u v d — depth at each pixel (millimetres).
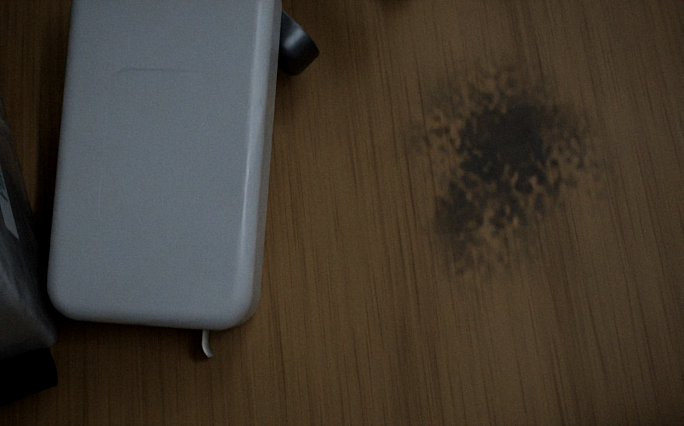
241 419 375
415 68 423
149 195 362
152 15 366
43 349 368
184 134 363
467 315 386
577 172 405
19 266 350
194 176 361
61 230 362
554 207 400
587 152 408
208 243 359
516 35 427
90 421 376
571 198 401
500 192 402
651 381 375
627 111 414
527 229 397
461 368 379
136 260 360
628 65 421
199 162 362
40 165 413
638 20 428
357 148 412
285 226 401
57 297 361
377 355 382
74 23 368
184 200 361
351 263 395
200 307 358
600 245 394
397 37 429
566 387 375
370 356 382
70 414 377
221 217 360
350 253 396
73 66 367
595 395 374
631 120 412
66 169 364
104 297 360
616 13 430
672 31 426
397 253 395
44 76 428
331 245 397
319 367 381
